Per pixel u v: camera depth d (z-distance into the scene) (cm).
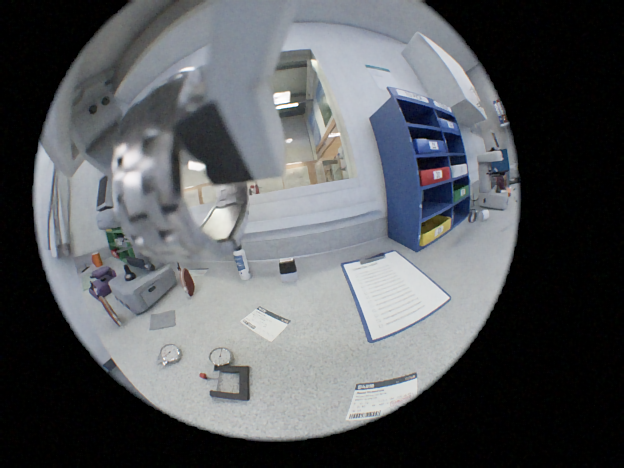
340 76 49.9
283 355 13.6
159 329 14.9
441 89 24.9
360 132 51.0
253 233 58.8
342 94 50.7
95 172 46.3
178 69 61.3
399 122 29.8
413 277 20.2
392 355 5.9
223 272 49.1
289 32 50.3
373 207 49.7
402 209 37.8
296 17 43.3
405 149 31.2
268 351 14.8
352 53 46.9
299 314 24.2
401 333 9.0
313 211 55.4
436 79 24.0
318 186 54.5
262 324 22.3
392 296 18.9
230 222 5.4
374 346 9.8
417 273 20.5
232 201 7.8
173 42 39.6
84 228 31.0
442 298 8.4
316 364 10.4
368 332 13.3
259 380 8.1
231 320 23.6
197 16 25.9
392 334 10.0
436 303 8.8
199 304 28.7
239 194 8.1
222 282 41.6
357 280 30.1
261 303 30.0
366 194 52.2
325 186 54.1
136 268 31.3
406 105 29.6
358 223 53.2
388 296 19.5
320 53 49.8
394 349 6.8
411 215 32.7
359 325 16.1
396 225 42.0
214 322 22.4
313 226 55.6
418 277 19.1
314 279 37.3
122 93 52.4
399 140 32.9
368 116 49.8
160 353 7.7
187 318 22.0
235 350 14.7
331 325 18.7
